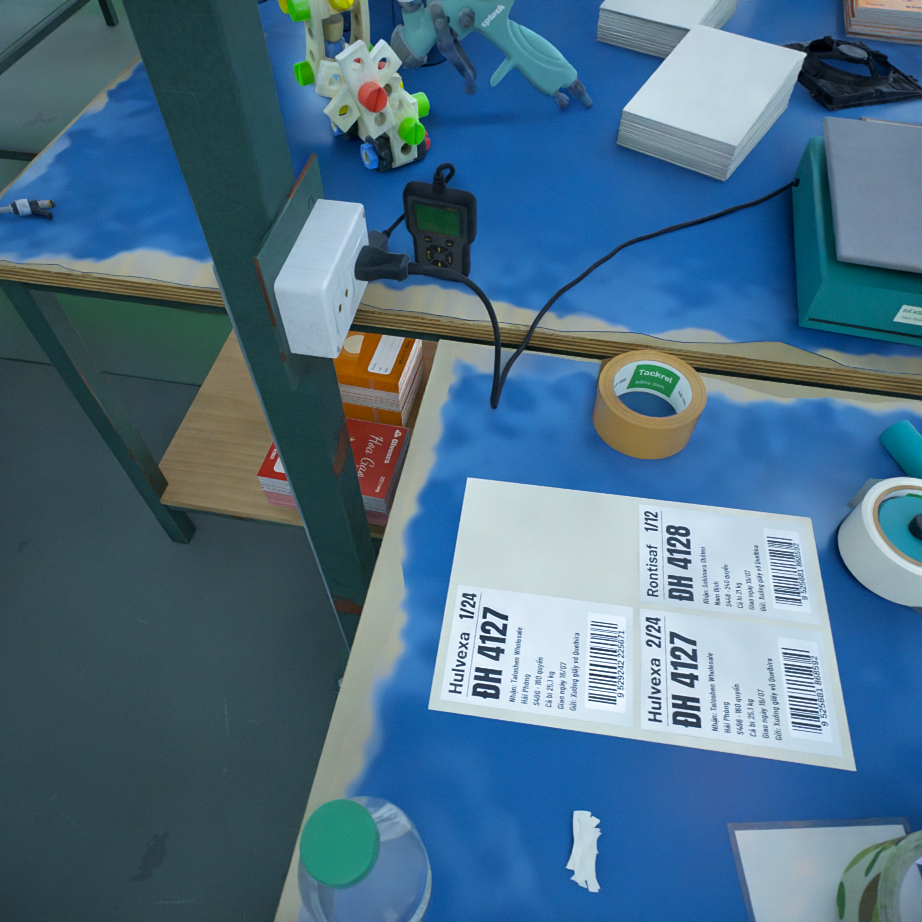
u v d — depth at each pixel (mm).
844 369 762
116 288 858
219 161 480
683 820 496
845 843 487
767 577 609
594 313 812
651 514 647
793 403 731
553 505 653
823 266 751
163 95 448
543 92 1065
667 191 960
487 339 817
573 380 749
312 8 915
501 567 614
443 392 739
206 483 1371
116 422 1174
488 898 468
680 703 544
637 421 653
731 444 698
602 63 1184
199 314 1922
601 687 551
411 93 1120
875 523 581
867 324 765
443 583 606
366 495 1236
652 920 461
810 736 529
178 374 1787
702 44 1050
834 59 1197
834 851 484
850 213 756
